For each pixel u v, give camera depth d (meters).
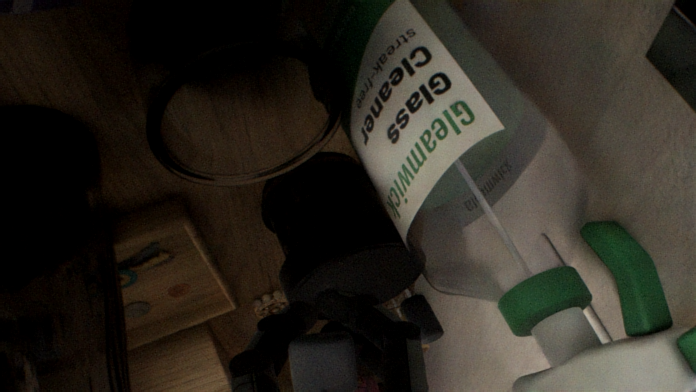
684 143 0.209
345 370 0.150
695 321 0.254
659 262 0.260
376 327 0.260
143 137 0.264
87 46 0.195
